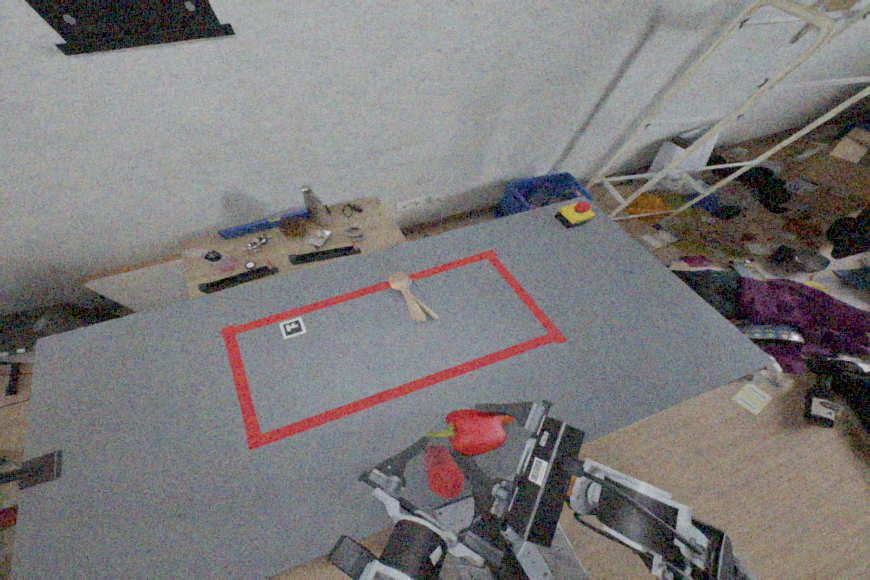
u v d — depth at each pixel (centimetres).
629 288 78.3
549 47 96.7
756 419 129.6
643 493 25.9
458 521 75.4
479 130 121.7
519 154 146.1
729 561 27.2
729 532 110.0
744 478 118.6
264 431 60.7
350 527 53.0
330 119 95.4
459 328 72.3
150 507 54.3
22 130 71.7
